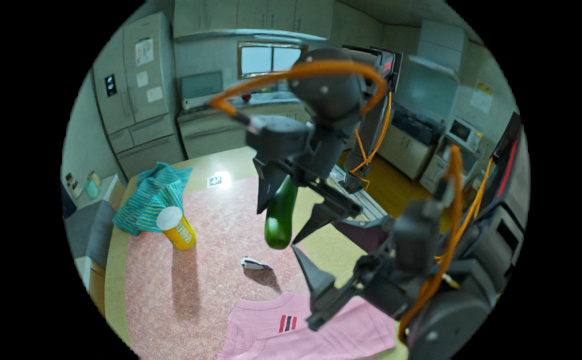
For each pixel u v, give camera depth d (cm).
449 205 175.8
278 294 32.1
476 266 6.6
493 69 67.4
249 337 23.4
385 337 22.8
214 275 33.5
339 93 11.8
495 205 8.3
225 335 22.9
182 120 115.6
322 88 11.9
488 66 72.5
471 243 8.8
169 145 117.1
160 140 109.9
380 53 16.0
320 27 134.6
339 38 182.2
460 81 121.3
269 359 19.8
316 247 42.6
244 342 22.4
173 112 116.4
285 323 26.8
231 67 155.8
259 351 21.1
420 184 207.5
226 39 130.5
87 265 19.6
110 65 46.9
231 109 9.9
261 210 25.3
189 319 23.6
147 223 39.1
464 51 88.0
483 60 74.9
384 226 17.9
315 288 12.1
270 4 98.9
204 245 39.2
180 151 131.6
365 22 172.8
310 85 12.5
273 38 146.9
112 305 16.9
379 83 7.5
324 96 12.0
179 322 22.3
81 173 46.0
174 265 32.9
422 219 8.3
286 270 36.9
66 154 29.9
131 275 26.3
